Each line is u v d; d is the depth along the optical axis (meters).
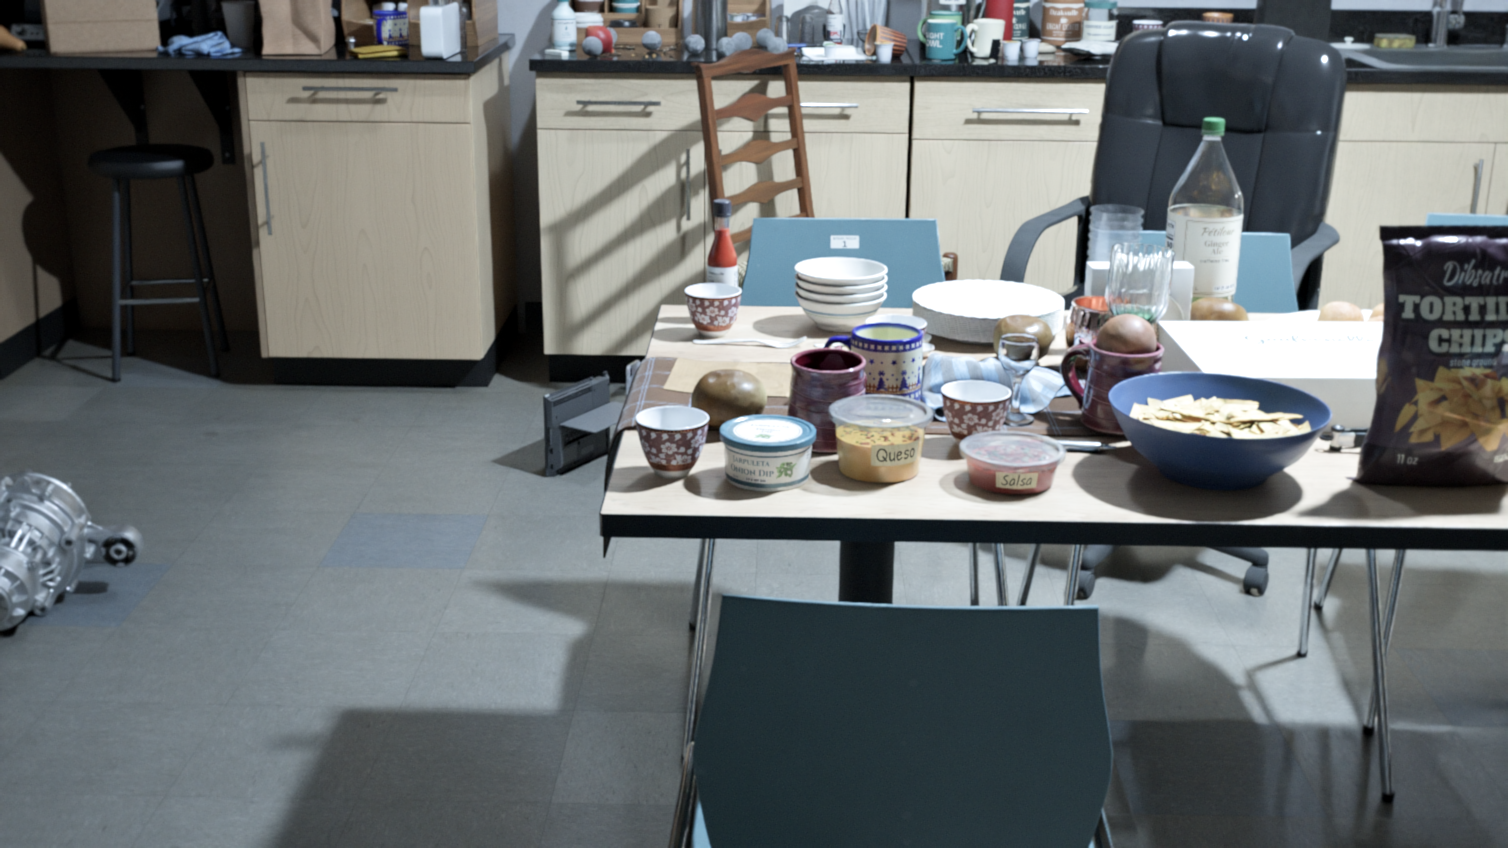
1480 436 1.915
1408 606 3.426
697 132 4.495
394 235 4.537
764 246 3.054
